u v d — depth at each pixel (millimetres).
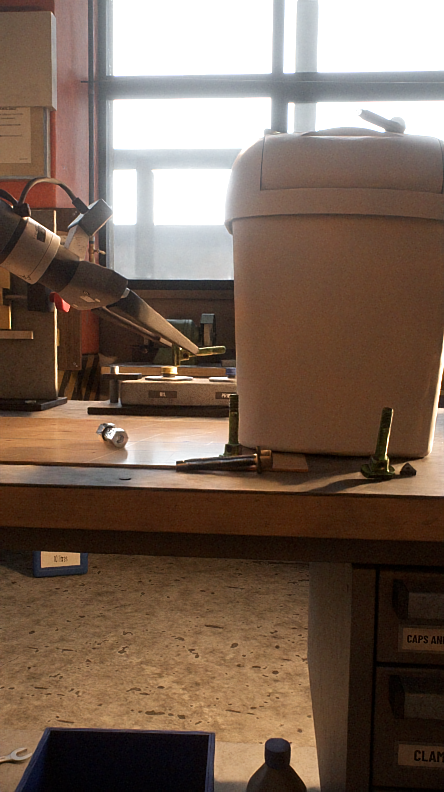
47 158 3005
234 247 749
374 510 565
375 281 702
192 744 1172
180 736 1171
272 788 959
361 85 3647
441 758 614
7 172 3021
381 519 565
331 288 706
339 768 679
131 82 3741
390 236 696
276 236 715
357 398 719
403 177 685
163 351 3433
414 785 619
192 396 1139
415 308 710
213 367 3140
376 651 613
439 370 732
